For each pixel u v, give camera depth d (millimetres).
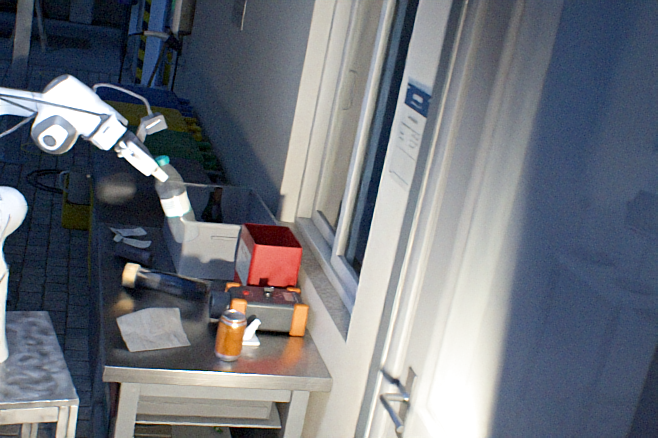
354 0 2815
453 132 1777
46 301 4342
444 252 1770
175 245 2799
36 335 2273
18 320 2331
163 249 2913
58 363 2161
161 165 2123
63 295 4438
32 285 4482
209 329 2419
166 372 2170
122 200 3369
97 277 3475
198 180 3520
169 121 4366
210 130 4564
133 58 10386
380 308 2027
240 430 3232
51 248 4976
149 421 2295
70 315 4251
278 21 3326
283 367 2290
